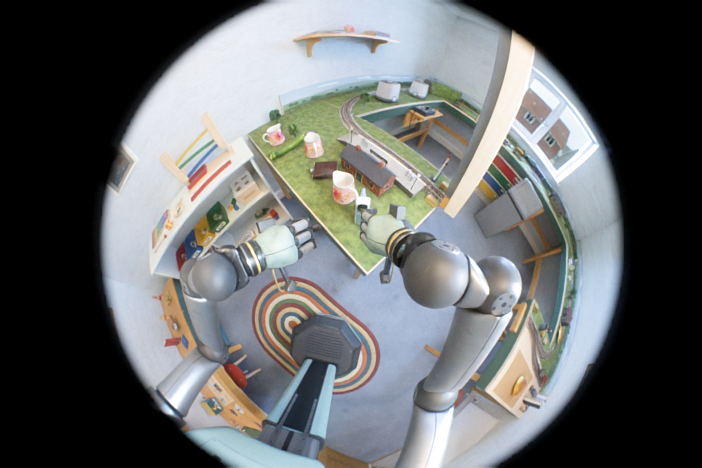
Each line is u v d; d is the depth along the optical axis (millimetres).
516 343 426
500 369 388
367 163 511
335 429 777
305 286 1246
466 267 125
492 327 111
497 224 1309
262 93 528
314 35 251
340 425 807
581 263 523
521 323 490
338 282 1288
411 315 1244
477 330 122
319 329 925
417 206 582
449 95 1106
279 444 125
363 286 1295
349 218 541
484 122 219
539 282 1256
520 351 401
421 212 575
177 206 459
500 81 103
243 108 525
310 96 763
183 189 522
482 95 936
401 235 200
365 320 1207
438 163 1859
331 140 669
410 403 942
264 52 264
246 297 1156
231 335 1008
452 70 908
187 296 139
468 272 125
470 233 1553
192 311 150
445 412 142
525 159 1012
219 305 1081
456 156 1987
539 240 1440
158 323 393
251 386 849
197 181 520
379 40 459
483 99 972
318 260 1330
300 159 616
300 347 869
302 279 1262
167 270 501
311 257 1333
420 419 140
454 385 142
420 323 1225
